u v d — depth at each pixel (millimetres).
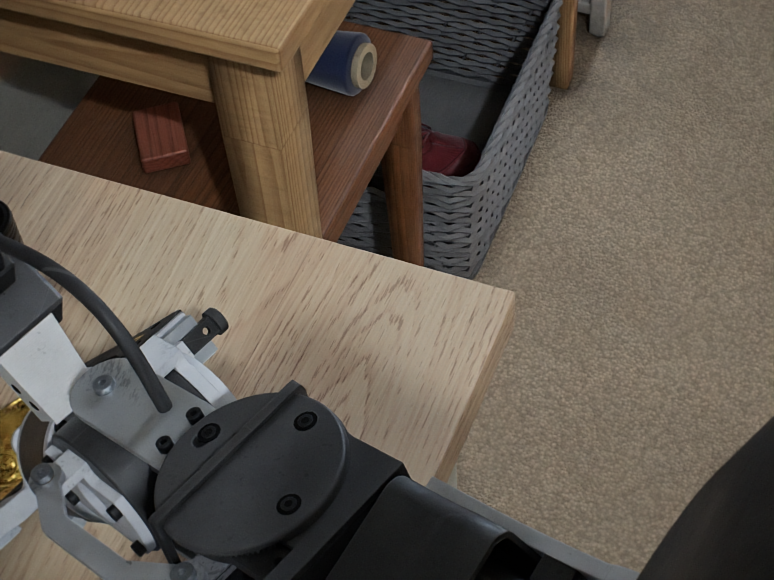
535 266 1732
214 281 776
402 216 1492
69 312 768
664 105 1889
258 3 900
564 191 1803
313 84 1312
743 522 155
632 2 2019
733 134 1851
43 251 796
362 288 768
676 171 1815
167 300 770
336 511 426
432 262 1694
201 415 472
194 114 1296
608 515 1518
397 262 778
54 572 671
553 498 1534
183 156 1248
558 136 1862
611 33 1980
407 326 751
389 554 413
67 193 822
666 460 1555
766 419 1580
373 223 1722
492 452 1574
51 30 1005
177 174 1252
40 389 543
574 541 1501
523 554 419
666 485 1536
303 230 1077
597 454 1565
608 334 1664
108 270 785
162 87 1007
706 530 173
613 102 1896
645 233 1755
